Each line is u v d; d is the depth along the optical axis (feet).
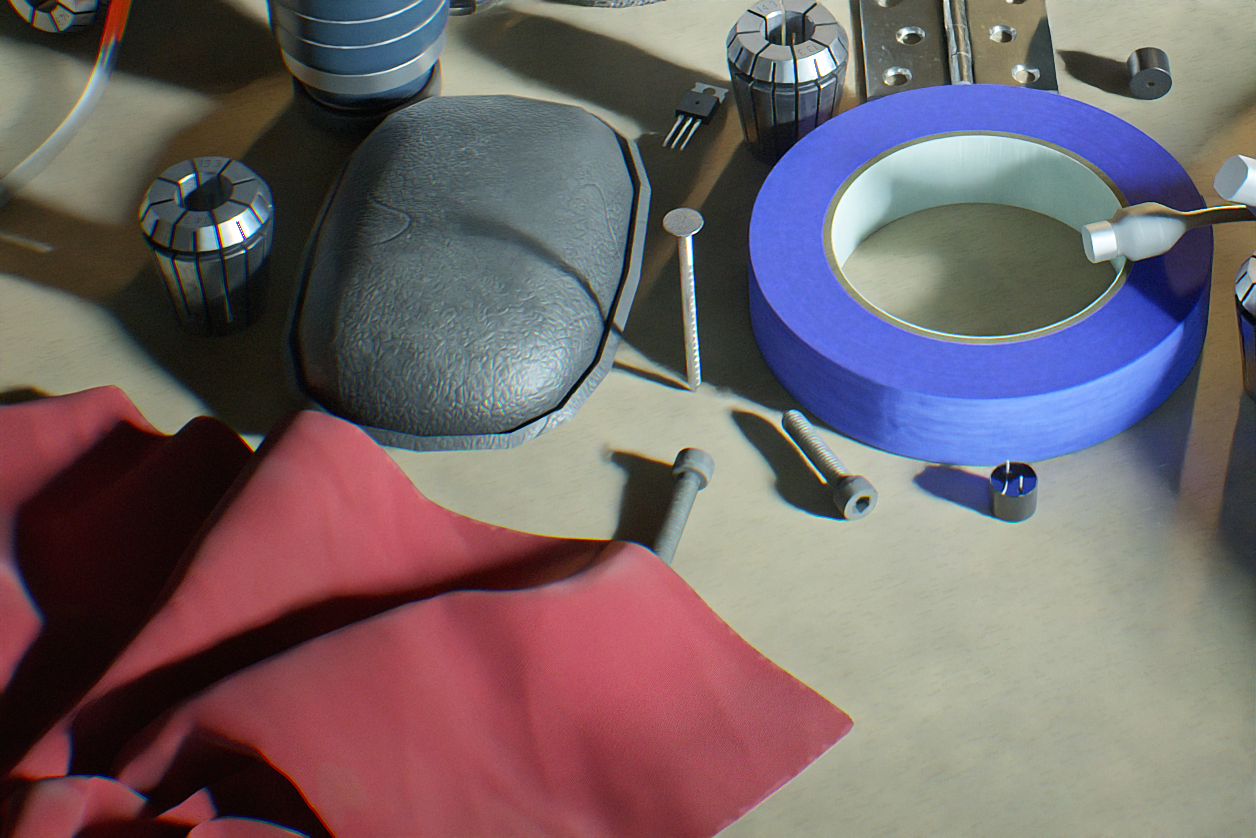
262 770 2.701
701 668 2.850
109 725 2.732
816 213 3.148
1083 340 3.038
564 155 3.156
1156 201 3.172
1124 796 2.774
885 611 2.909
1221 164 3.330
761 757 2.788
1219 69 3.433
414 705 2.733
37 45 3.415
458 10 3.450
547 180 3.122
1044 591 2.930
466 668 2.796
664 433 3.052
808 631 2.891
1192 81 3.419
